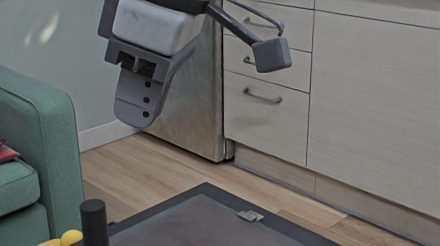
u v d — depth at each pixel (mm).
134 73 481
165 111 2524
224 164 2452
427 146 1698
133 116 498
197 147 2431
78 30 2421
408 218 1893
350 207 2057
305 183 2183
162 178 2337
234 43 2158
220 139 2347
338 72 1854
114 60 448
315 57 1904
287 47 451
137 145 2648
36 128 1484
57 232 1599
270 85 2085
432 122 1665
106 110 2635
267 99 2058
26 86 1550
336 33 1819
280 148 2136
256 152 2331
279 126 2109
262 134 2184
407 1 1618
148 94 485
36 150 1510
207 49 2216
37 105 1471
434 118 1657
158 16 428
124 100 492
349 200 2051
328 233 1947
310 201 2149
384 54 1717
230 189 2243
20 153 1573
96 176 2361
